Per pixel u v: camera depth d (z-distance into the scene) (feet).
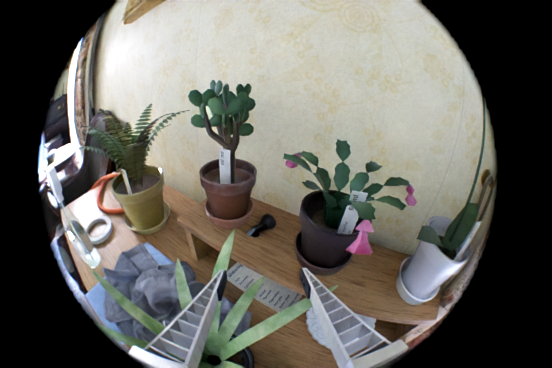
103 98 2.616
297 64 0.965
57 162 3.140
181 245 1.334
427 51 0.578
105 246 1.136
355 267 0.864
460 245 0.552
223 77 1.225
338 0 0.689
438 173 0.780
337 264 0.830
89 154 2.765
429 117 0.719
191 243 1.157
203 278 1.120
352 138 0.981
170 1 1.143
